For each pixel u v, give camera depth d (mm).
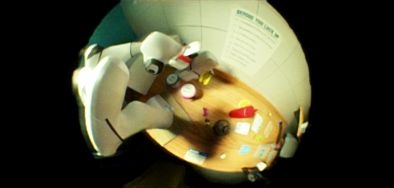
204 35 225
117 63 55
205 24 166
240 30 117
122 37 186
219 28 159
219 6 63
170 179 317
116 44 173
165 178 315
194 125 348
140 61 269
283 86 112
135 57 251
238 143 276
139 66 280
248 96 365
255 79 263
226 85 405
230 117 335
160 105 307
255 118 308
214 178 616
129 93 468
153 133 328
